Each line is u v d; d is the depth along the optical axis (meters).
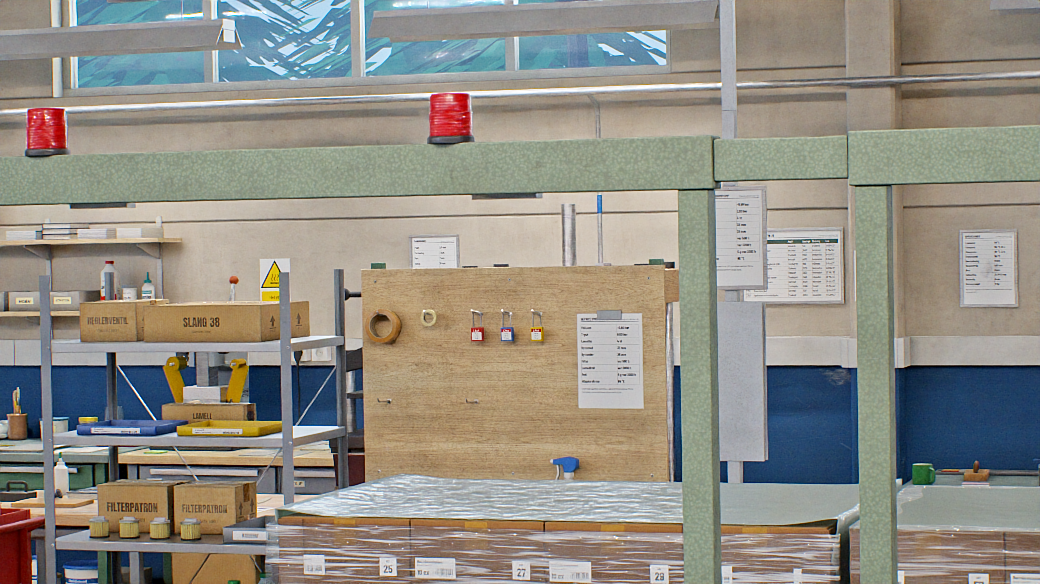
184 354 10.913
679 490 5.575
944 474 9.947
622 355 7.635
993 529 4.778
